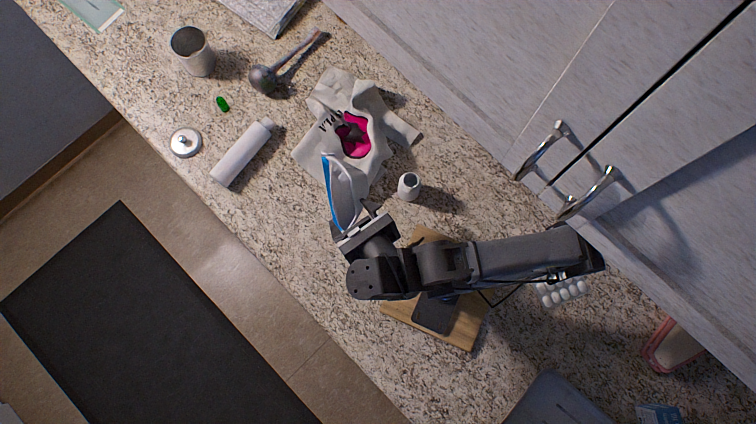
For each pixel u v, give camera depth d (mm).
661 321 1150
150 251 2104
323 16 1334
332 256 1186
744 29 297
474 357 1132
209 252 2113
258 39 1319
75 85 1924
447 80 626
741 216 419
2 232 2134
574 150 515
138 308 2050
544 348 1136
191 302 2055
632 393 1114
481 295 1136
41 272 2087
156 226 2139
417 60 633
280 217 1208
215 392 1974
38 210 2156
